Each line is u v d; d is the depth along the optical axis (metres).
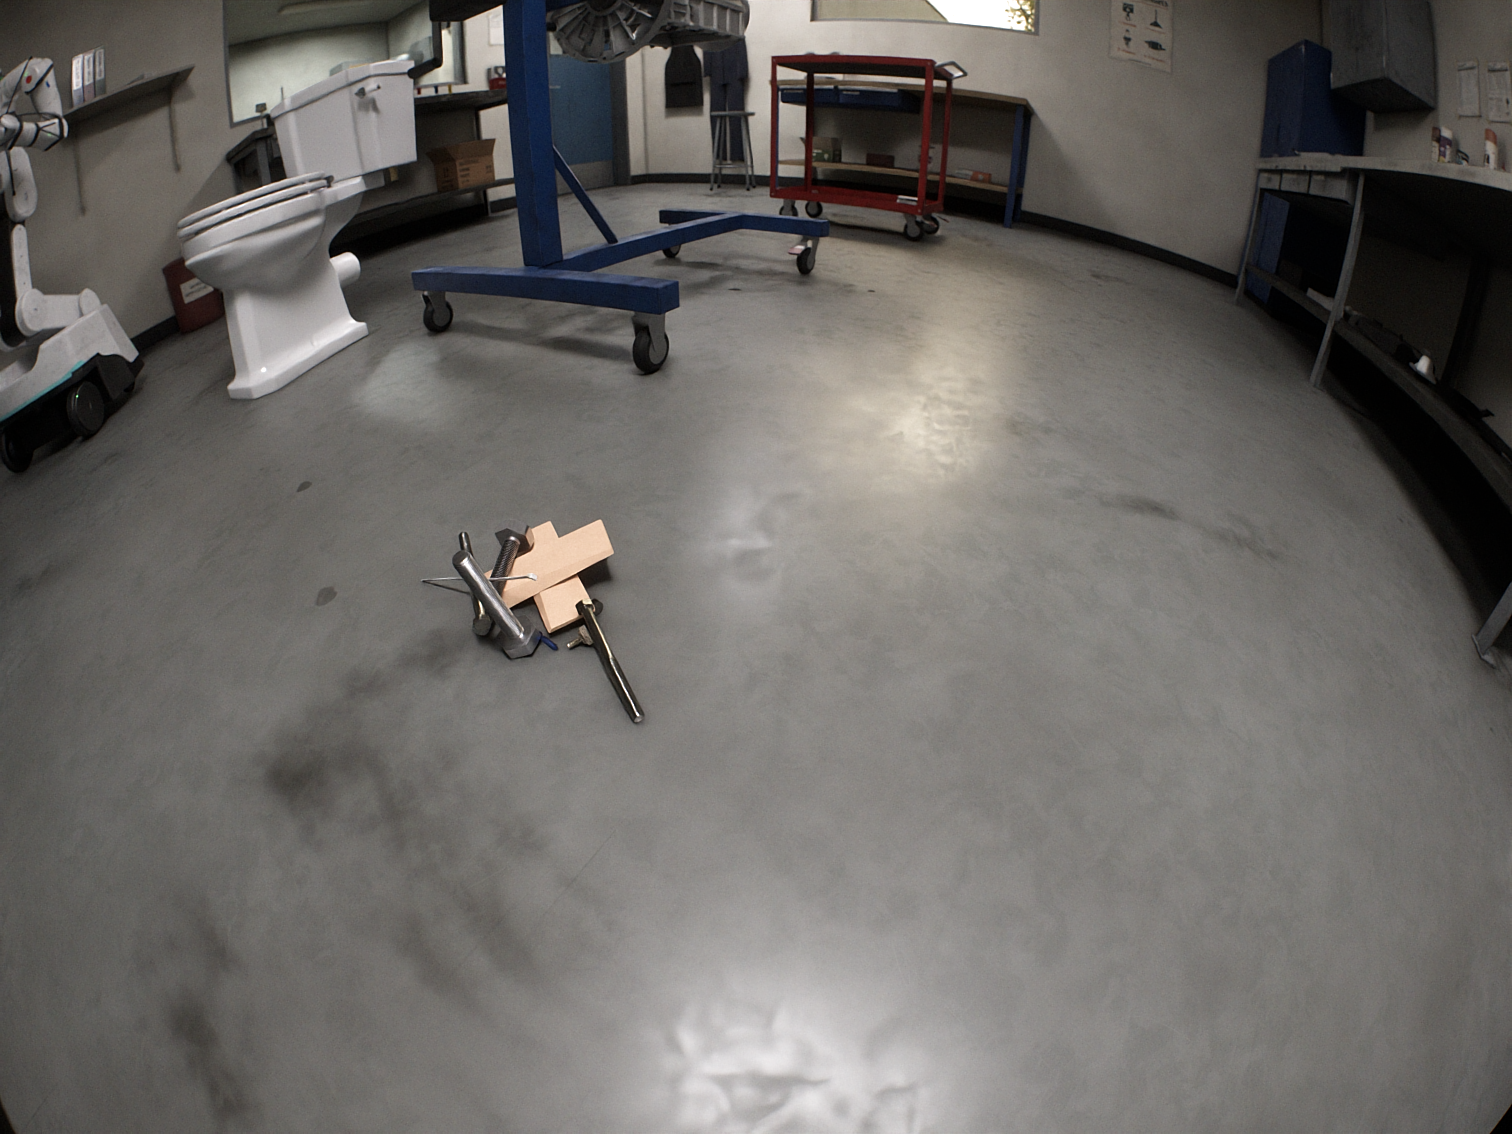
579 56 1.071
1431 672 0.423
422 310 1.596
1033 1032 0.269
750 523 0.714
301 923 0.315
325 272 1.275
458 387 1.075
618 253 1.338
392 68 1.060
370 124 1.109
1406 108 0.800
